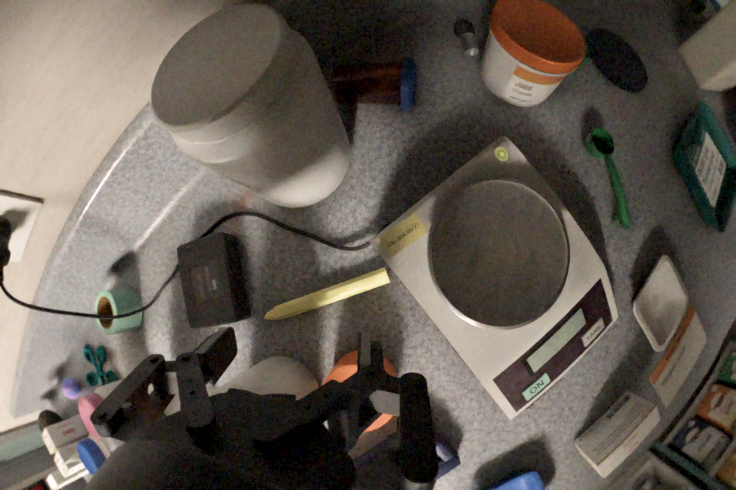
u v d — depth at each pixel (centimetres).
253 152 13.6
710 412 62.4
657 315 20.2
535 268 17.8
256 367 21.6
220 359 15.0
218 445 7.8
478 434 22.6
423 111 24.8
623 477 85.7
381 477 7.7
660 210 20.9
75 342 29.6
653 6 20.5
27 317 20.1
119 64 13.2
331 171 21.7
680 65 20.0
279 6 16.9
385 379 12.5
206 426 7.8
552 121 23.1
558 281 17.5
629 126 21.8
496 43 18.0
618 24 21.9
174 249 27.5
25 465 45.7
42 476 61.5
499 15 16.7
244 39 11.1
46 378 27.6
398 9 24.0
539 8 16.3
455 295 18.5
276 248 25.9
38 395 27.4
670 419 18.7
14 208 12.1
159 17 12.5
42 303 19.8
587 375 21.4
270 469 7.2
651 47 21.0
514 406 19.8
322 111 15.8
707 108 17.0
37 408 28.9
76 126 13.8
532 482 20.0
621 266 21.5
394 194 24.8
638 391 20.2
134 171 20.5
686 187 20.2
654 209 21.0
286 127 13.5
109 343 28.6
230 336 16.6
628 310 21.1
